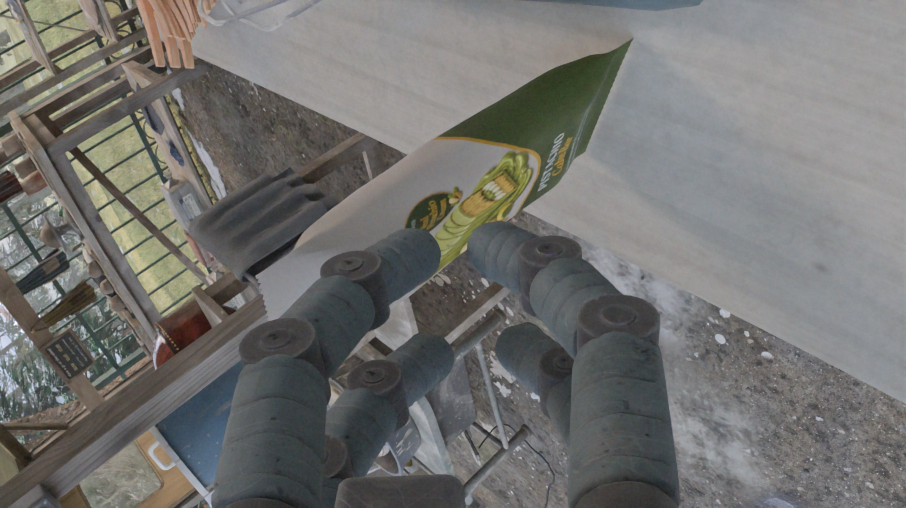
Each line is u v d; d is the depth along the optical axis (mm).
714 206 300
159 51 556
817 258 272
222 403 1398
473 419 2403
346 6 425
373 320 168
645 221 340
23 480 1020
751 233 292
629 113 306
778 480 1615
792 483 1578
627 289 1643
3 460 3442
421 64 403
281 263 199
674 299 1534
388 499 70
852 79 216
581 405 121
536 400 2394
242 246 1432
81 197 2743
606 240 372
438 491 71
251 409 124
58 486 1044
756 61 242
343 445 165
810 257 274
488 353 2461
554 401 178
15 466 3607
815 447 1443
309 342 142
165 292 9894
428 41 385
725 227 302
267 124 2768
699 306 1483
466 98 391
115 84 3219
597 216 366
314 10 457
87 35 2954
